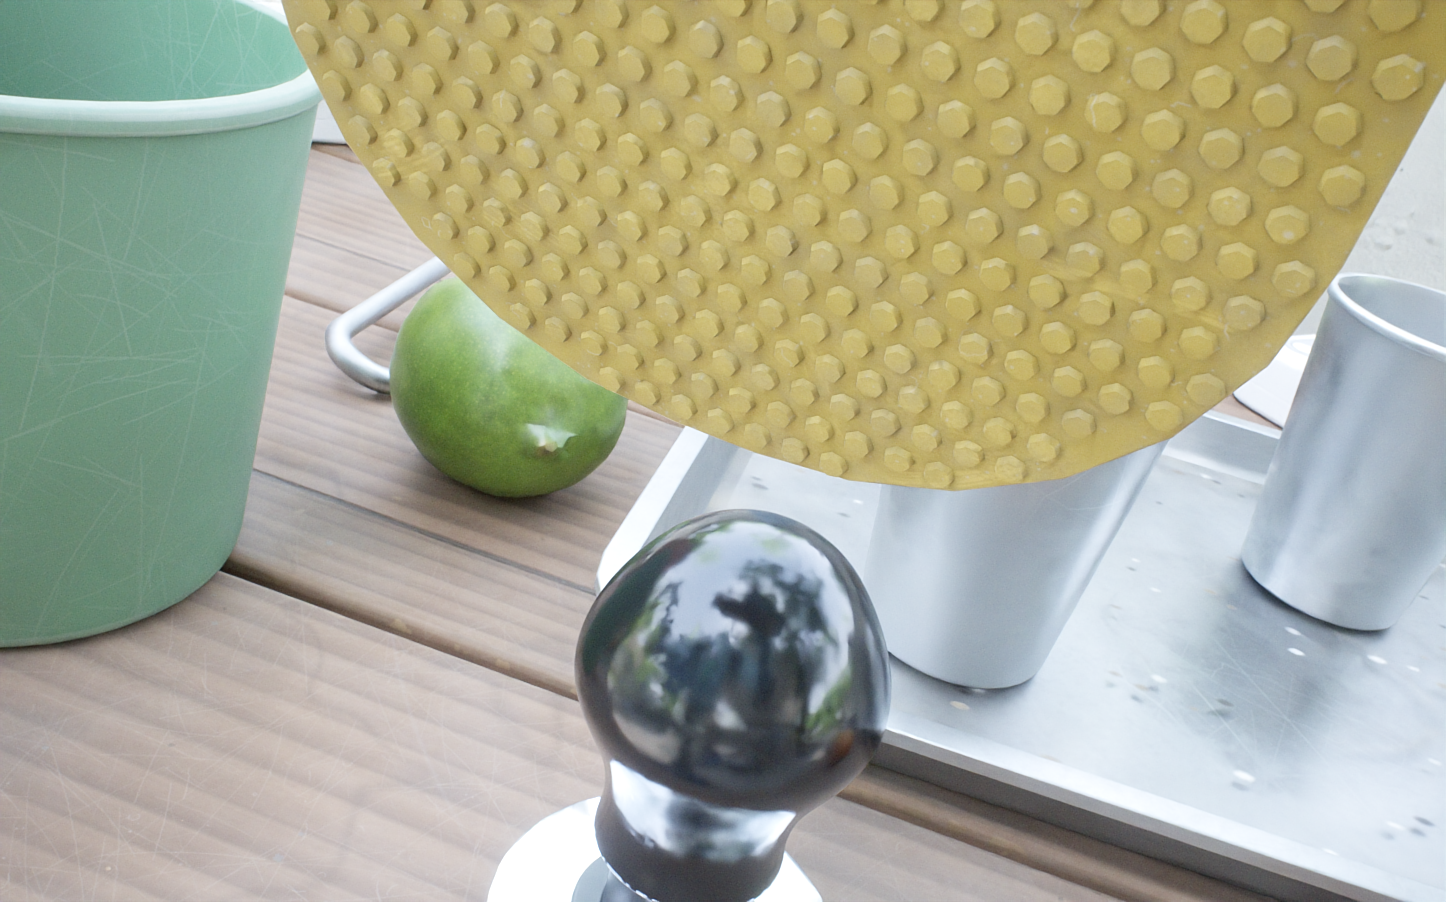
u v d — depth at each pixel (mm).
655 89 106
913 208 104
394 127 122
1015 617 312
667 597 185
